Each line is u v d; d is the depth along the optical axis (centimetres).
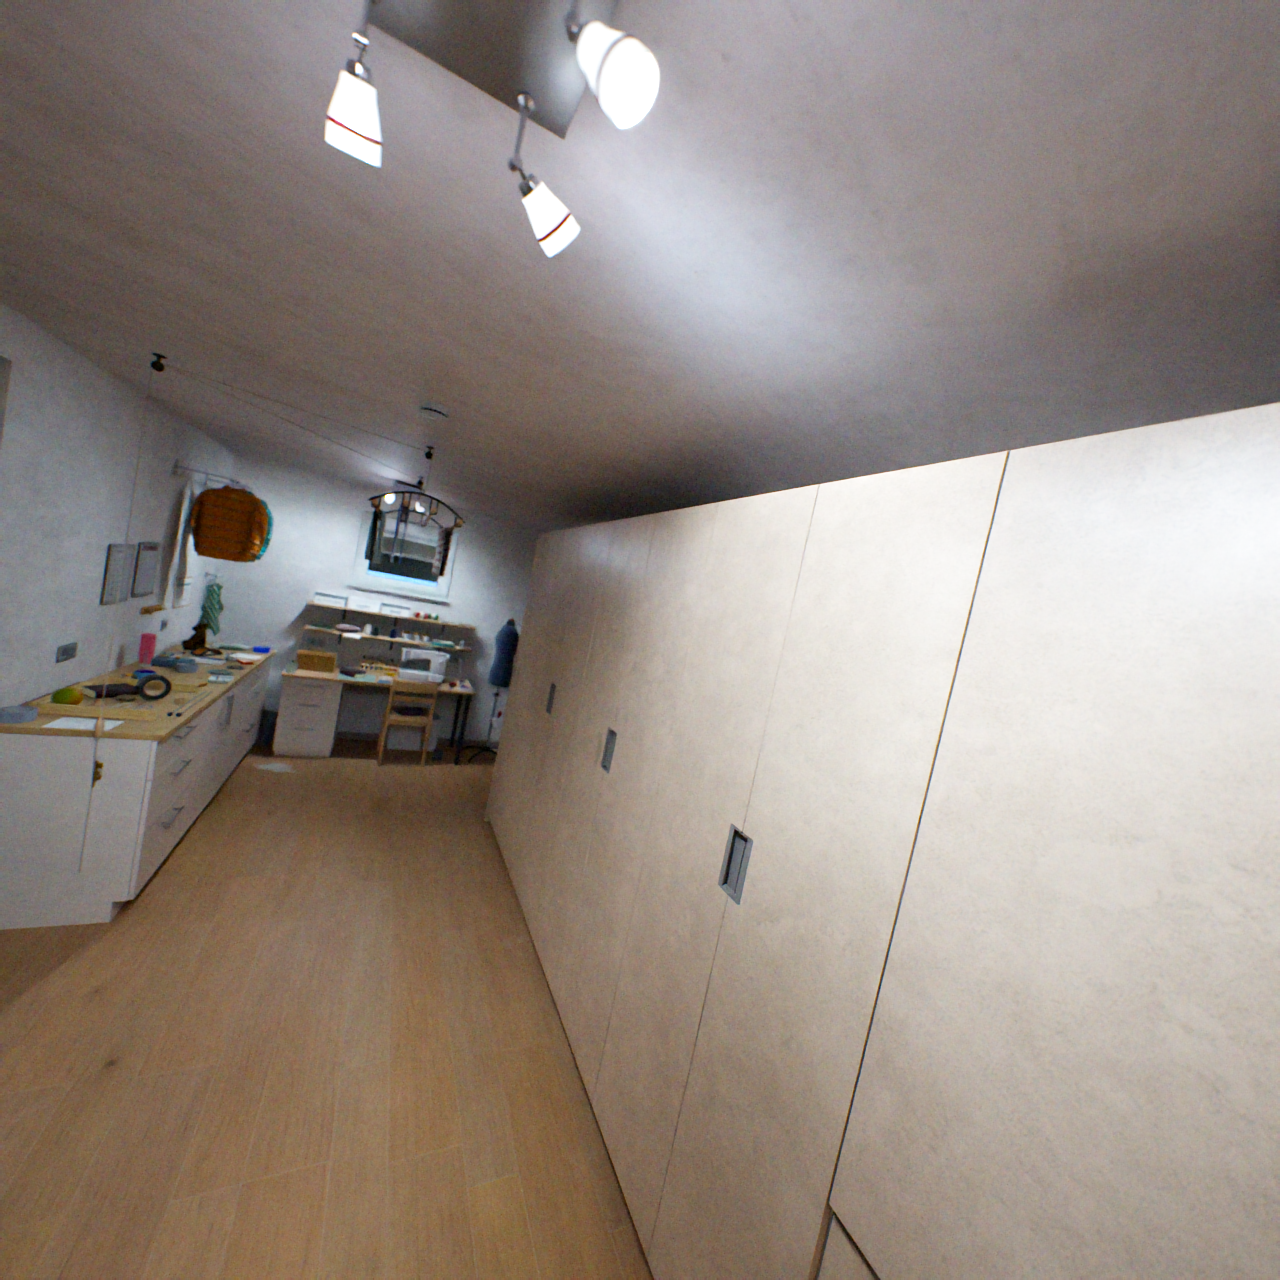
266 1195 147.1
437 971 241.1
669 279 98.2
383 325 141.9
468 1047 205.6
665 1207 139.4
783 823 123.4
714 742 152.7
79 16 68.4
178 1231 136.1
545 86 62.2
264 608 472.1
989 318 91.5
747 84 60.3
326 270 119.4
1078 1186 67.5
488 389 174.4
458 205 89.6
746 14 53.4
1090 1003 69.3
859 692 110.0
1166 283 76.5
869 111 60.6
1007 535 88.2
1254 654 61.2
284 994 212.9
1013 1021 76.6
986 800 84.6
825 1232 99.7
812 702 121.3
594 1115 188.5
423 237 100.3
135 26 68.2
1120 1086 65.5
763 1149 113.5
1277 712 58.9
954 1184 80.0
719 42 56.5
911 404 127.6
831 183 71.0
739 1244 115.2
